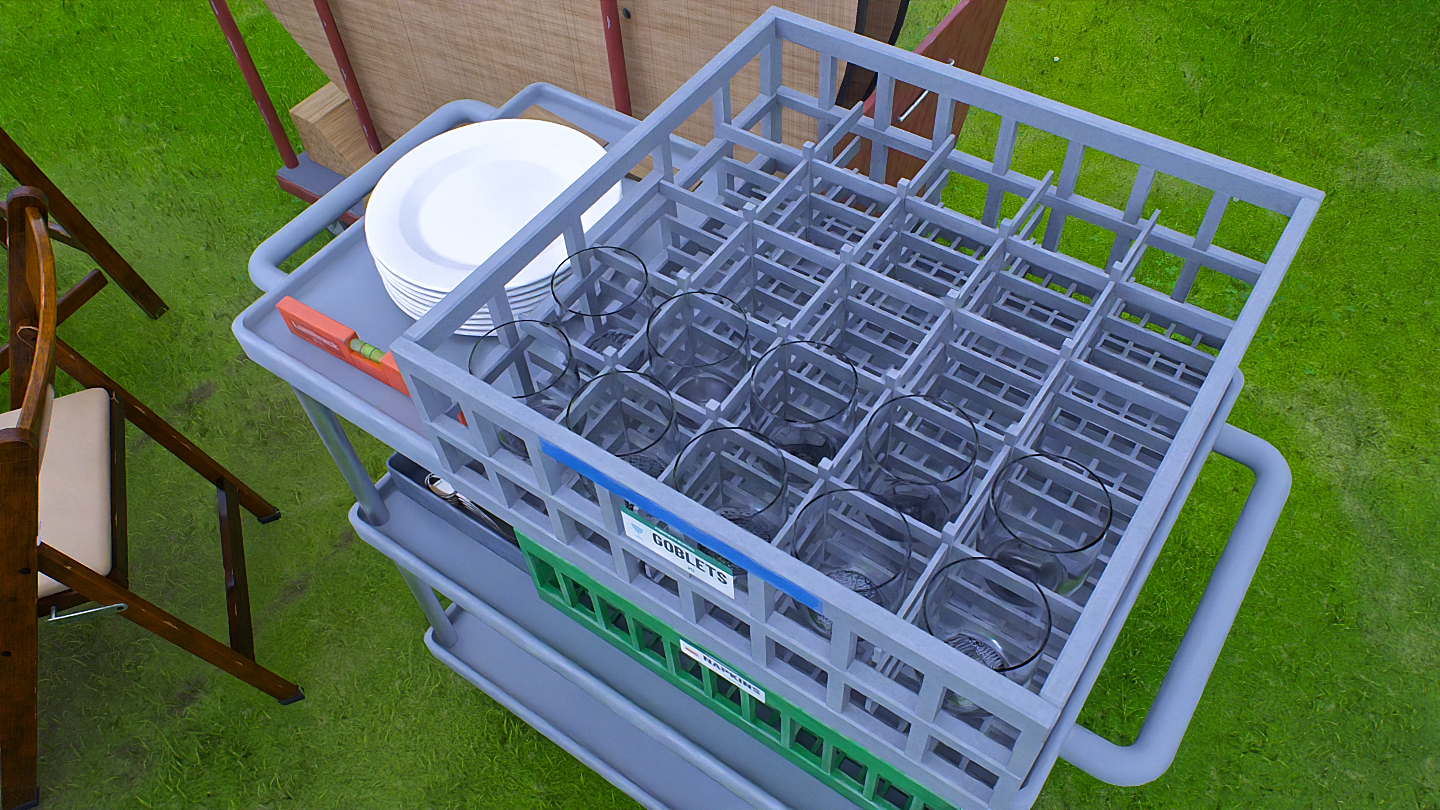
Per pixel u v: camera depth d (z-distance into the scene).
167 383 2.203
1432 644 1.722
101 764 1.710
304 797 1.662
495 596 1.246
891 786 1.084
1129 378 0.959
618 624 1.217
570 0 1.589
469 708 1.739
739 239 0.894
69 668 1.816
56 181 2.626
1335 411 2.025
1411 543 1.846
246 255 2.430
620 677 1.177
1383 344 2.117
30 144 2.714
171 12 3.069
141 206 2.553
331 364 1.013
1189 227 2.338
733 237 0.885
